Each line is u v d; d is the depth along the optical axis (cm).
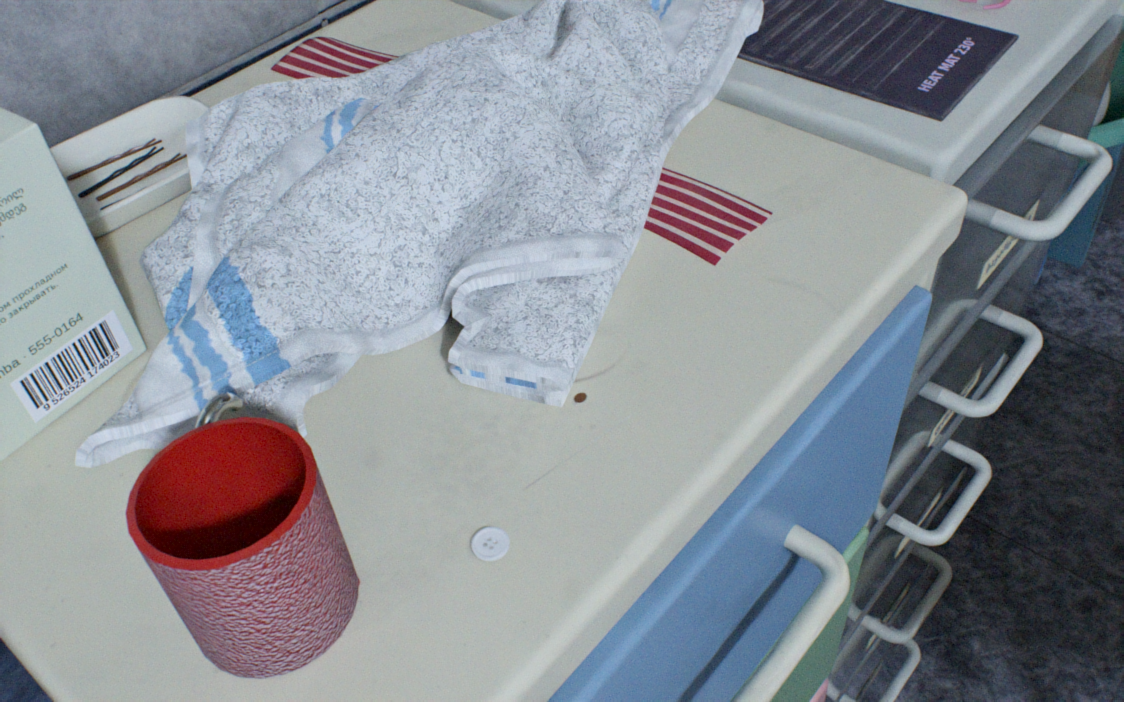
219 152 47.4
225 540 33.3
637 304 42.1
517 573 33.2
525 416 38.1
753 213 45.8
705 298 42.1
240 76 58.1
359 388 39.7
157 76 56.4
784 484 42.3
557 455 36.6
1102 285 164.6
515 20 56.9
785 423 39.3
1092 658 119.3
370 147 43.4
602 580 32.8
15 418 37.8
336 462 37.0
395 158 43.0
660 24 53.3
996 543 131.3
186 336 37.7
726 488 37.2
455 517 34.9
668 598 37.5
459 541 34.2
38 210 35.5
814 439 42.8
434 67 45.8
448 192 43.0
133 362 41.5
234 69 60.0
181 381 37.0
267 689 30.8
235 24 58.8
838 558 45.2
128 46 54.3
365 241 41.8
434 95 44.3
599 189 43.7
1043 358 154.0
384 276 41.8
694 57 54.0
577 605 32.2
